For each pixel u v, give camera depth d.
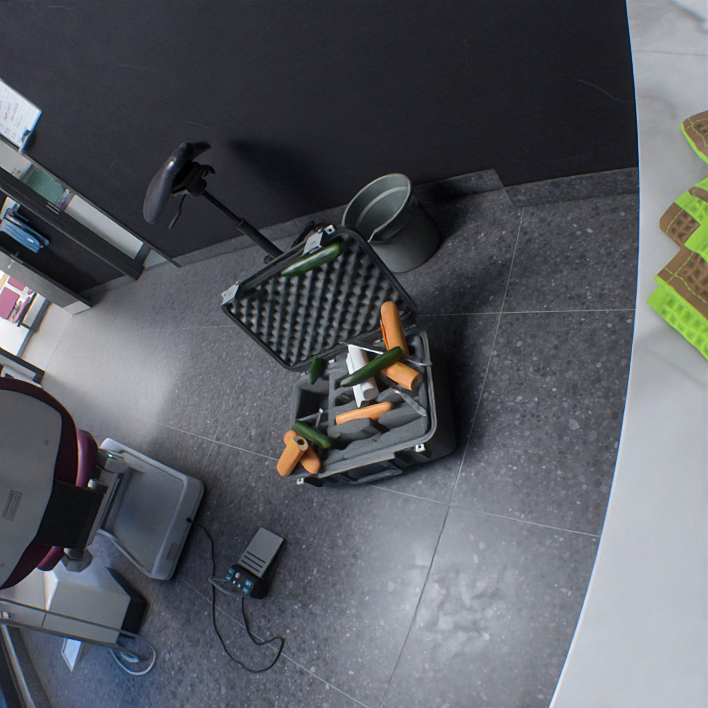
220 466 1.903
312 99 1.537
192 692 1.408
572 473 1.046
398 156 1.683
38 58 1.592
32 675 2.115
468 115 1.269
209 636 1.493
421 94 1.377
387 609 1.166
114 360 3.367
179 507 1.780
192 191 1.706
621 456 0.151
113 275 4.074
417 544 1.210
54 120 2.022
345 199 2.037
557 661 0.853
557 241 1.381
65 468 1.269
